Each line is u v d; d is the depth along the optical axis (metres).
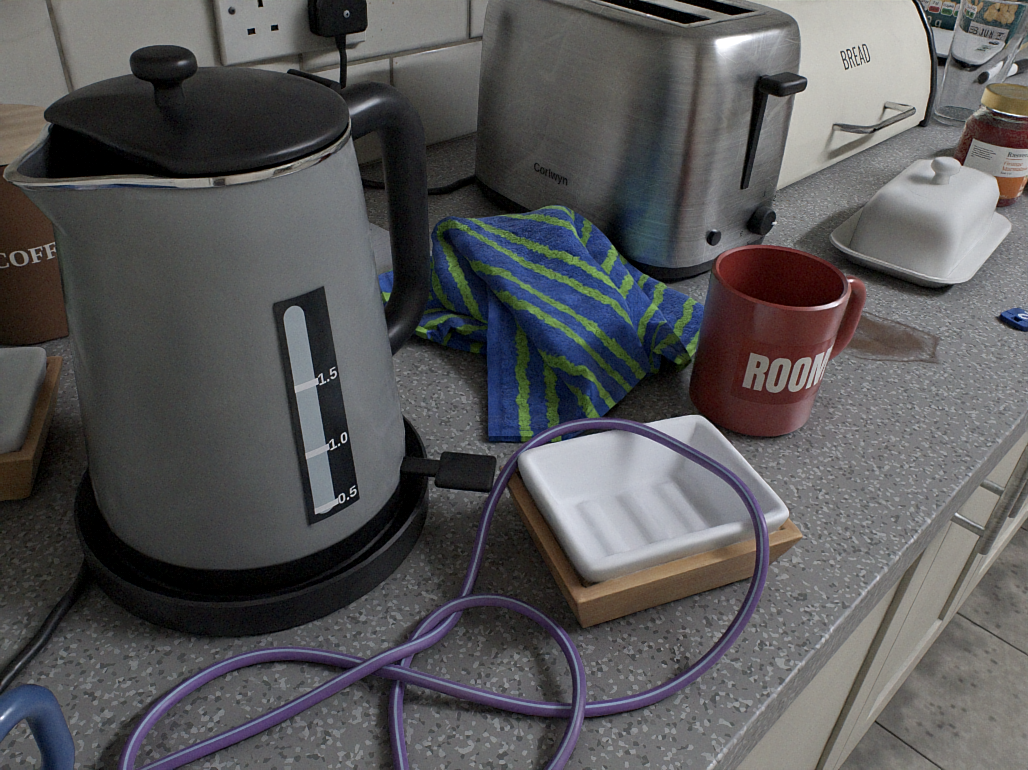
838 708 0.949
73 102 0.336
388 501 0.434
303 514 0.387
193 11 0.684
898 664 1.203
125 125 0.320
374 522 0.424
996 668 1.512
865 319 0.669
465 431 0.533
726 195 0.676
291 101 0.345
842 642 0.455
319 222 0.338
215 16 0.693
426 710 0.374
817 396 0.582
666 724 0.374
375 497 0.418
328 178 0.338
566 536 0.396
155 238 0.312
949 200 0.716
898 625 0.934
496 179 0.789
